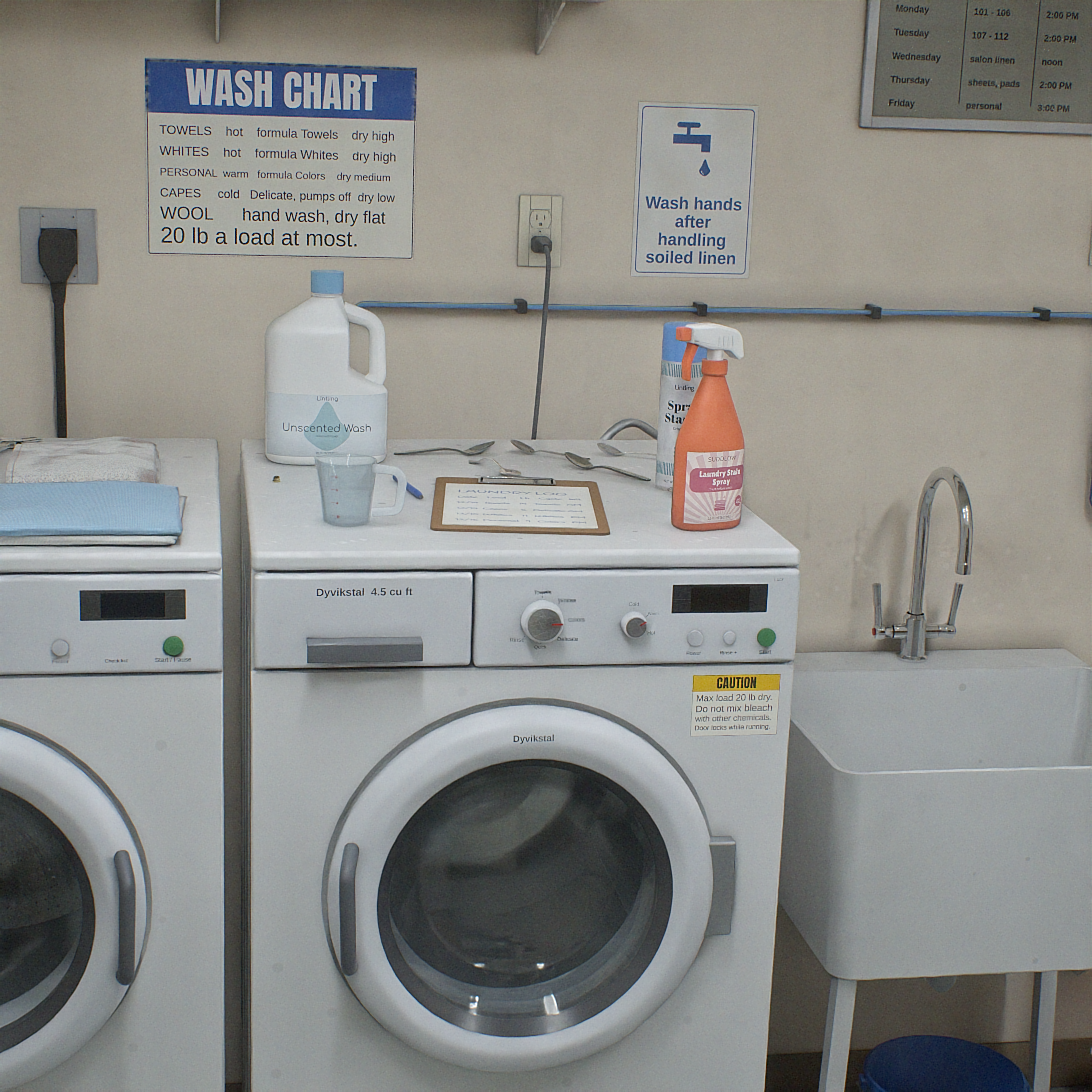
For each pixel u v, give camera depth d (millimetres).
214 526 2430
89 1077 2434
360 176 3063
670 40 3095
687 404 2704
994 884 2887
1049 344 3328
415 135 3062
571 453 2889
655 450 3029
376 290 3112
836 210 3208
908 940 2891
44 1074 2423
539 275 3150
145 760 2348
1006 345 3315
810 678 3270
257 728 2362
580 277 3162
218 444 3128
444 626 2364
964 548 3113
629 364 3211
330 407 2798
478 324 3153
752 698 2462
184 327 3075
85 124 2976
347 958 2353
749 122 3147
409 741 2407
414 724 2394
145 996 2421
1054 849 2886
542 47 3019
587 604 2388
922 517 3294
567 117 3097
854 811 2812
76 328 3047
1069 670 3348
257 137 3022
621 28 3077
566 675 2413
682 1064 2572
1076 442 3380
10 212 2988
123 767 2345
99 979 2354
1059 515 3408
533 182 3112
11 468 2582
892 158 3202
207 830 2382
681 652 2425
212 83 2992
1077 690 3356
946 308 3281
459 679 2390
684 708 2450
